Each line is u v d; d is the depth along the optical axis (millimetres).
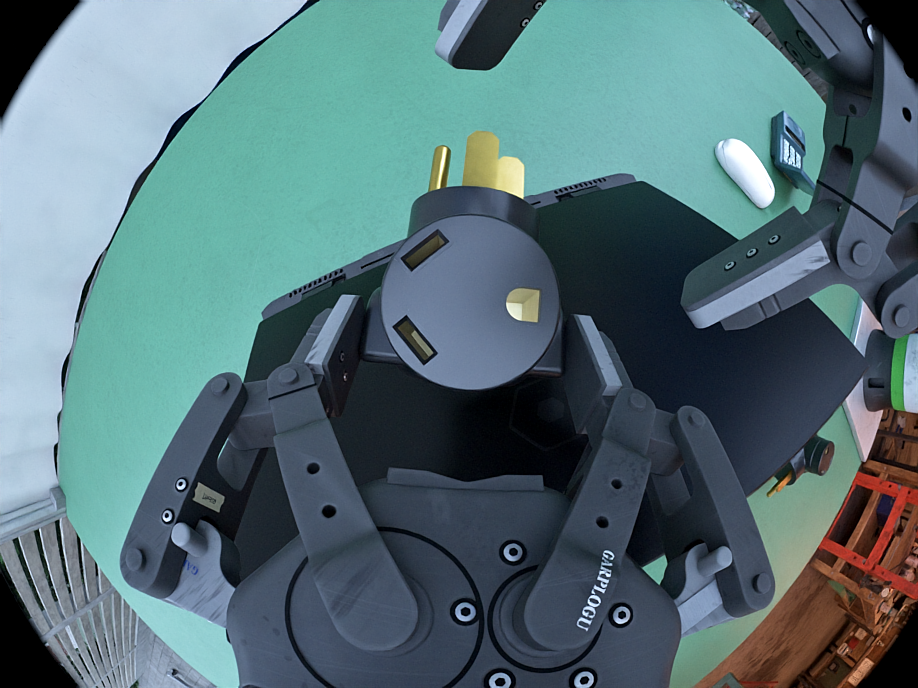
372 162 295
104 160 213
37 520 181
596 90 298
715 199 300
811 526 304
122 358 291
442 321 80
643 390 137
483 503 58
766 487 301
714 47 301
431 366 79
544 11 298
